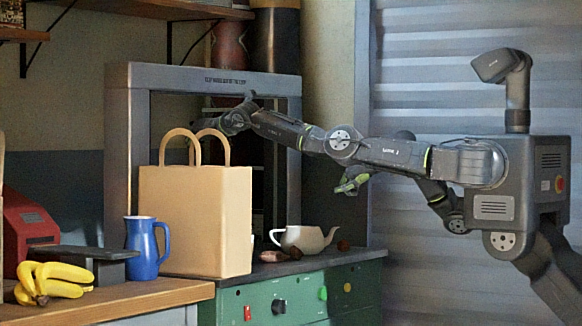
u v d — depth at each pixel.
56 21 3.079
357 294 3.232
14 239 2.595
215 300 2.654
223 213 2.648
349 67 3.675
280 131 2.793
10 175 3.131
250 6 3.686
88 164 3.398
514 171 2.629
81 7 3.302
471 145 2.578
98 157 3.435
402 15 3.522
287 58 3.646
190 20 3.646
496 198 2.656
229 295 2.692
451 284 3.437
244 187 2.722
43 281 2.227
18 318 2.083
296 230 3.138
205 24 3.798
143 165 2.843
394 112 3.540
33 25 3.191
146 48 3.615
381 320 3.561
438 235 3.461
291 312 2.931
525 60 2.725
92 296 2.361
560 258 2.664
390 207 3.548
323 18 3.724
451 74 3.437
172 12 3.427
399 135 3.031
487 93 3.366
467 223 2.704
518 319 3.317
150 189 2.754
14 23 2.814
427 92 3.473
